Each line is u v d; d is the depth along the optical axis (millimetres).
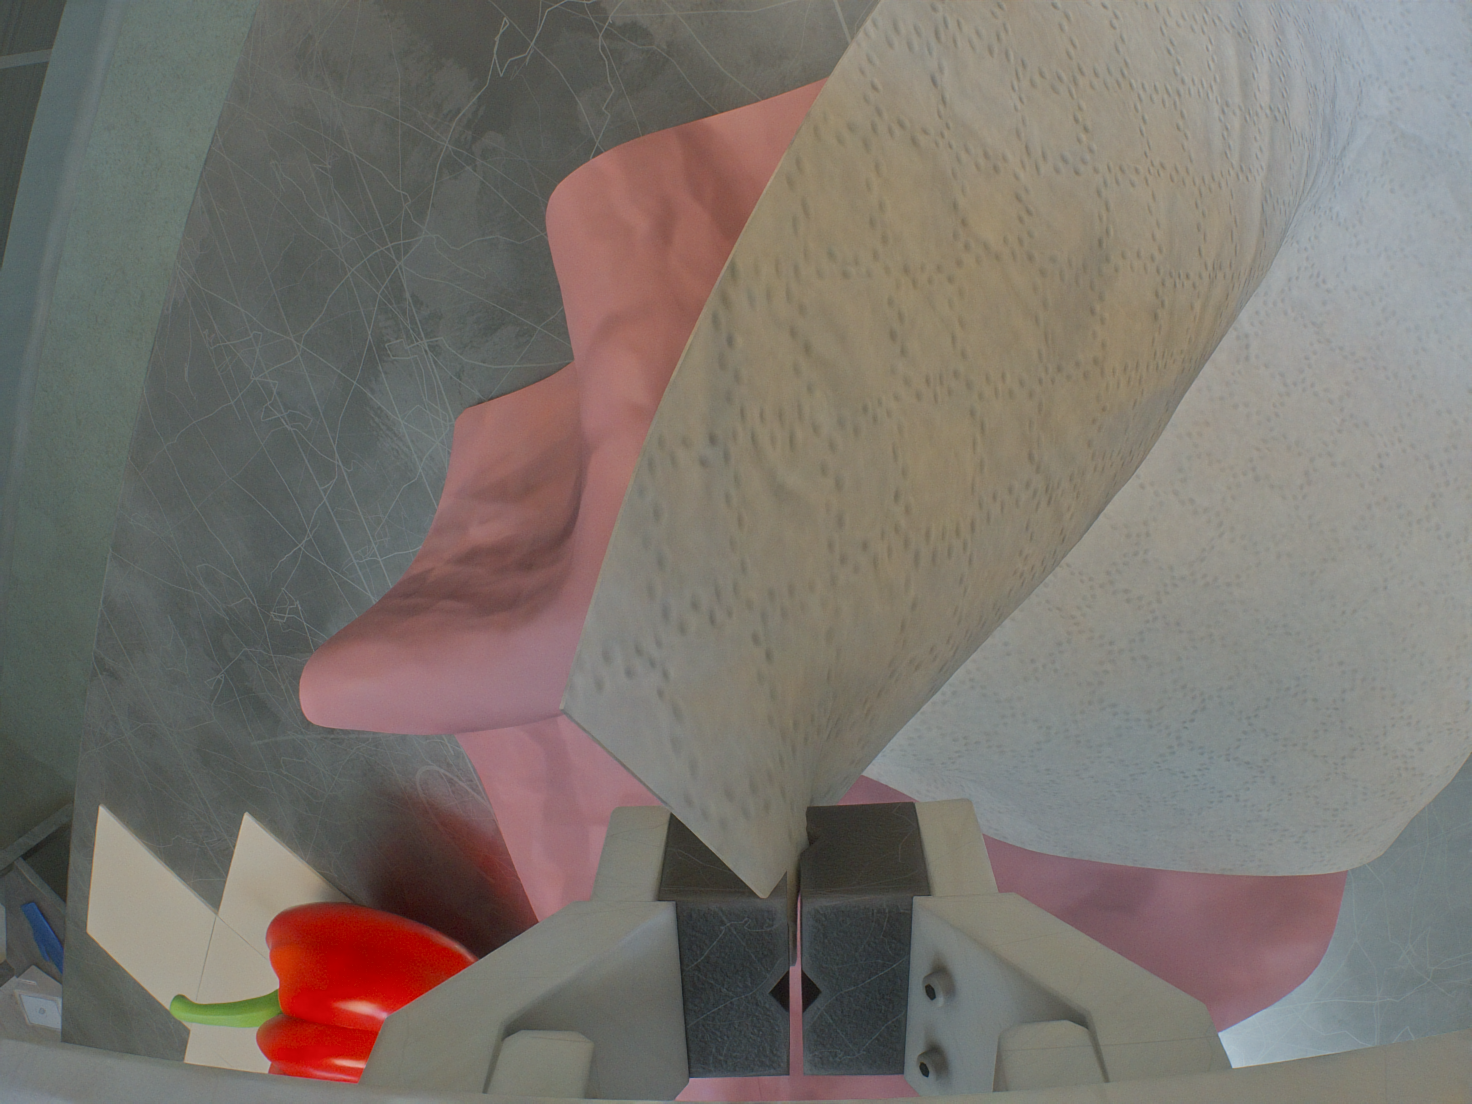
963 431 118
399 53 295
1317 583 232
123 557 414
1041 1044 69
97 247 1508
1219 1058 66
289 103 313
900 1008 92
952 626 122
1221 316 161
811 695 100
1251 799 267
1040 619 244
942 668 126
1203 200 149
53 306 1588
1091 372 134
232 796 441
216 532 388
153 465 389
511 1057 69
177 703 433
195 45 1320
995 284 121
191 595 405
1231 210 154
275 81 312
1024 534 129
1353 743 248
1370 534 226
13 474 1761
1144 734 255
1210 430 228
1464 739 241
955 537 118
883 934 89
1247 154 157
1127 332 139
